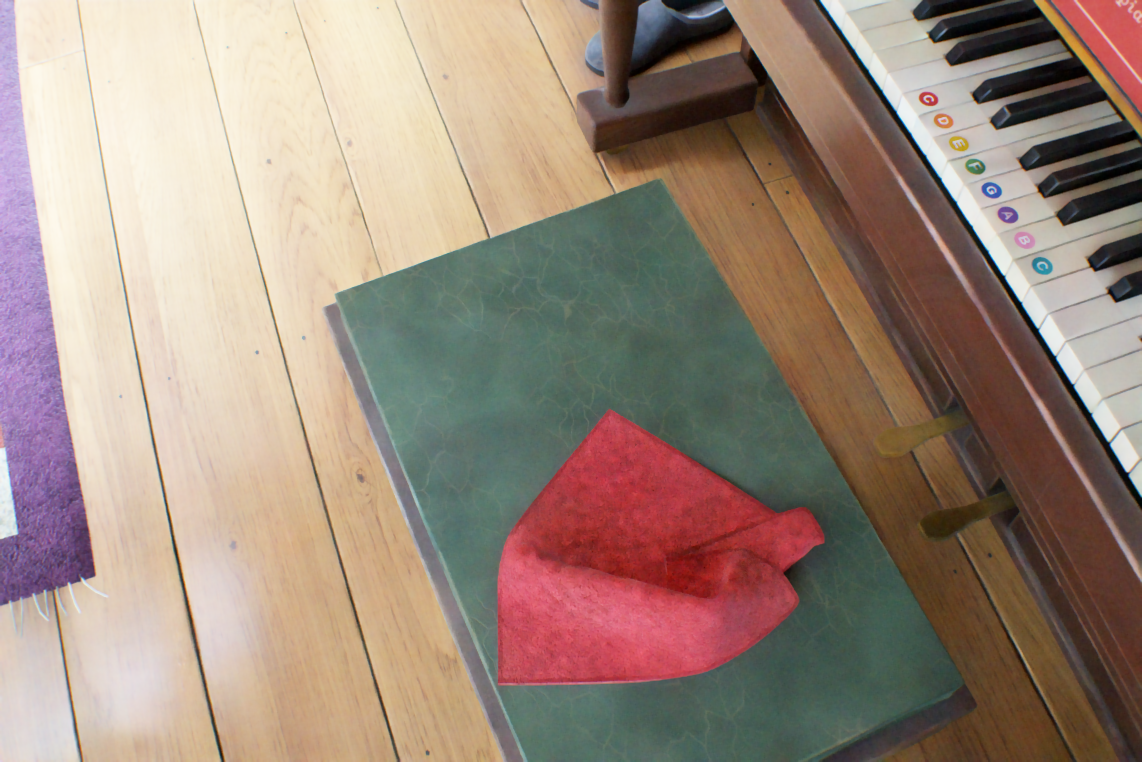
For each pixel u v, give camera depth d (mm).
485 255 1068
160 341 1649
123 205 1771
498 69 1901
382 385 1002
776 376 1004
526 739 855
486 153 1812
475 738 1375
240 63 1916
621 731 858
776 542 916
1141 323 780
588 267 1061
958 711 895
